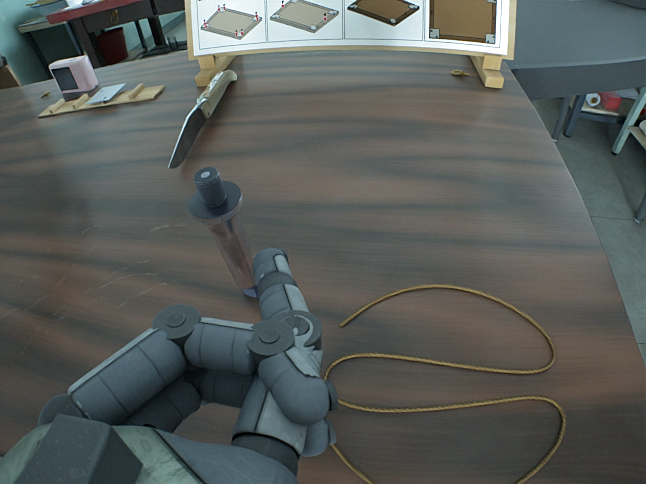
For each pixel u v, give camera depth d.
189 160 0.342
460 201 0.278
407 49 0.415
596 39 0.785
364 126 0.356
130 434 0.076
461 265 0.239
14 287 0.251
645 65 0.576
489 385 0.184
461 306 0.218
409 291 0.229
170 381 0.110
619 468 0.142
